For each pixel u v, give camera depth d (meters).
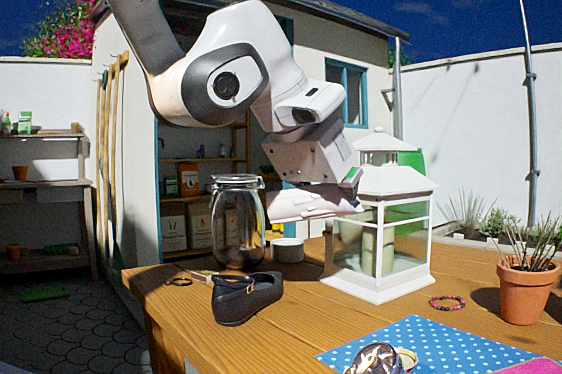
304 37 2.602
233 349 0.475
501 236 2.287
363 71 3.062
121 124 2.080
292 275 0.813
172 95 0.413
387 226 0.640
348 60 2.899
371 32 3.125
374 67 3.111
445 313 0.556
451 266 0.813
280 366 0.430
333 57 2.791
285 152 0.532
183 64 0.399
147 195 1.942
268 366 0.430
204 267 0.874
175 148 3.779
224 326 0.549
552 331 0.423
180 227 3.582
